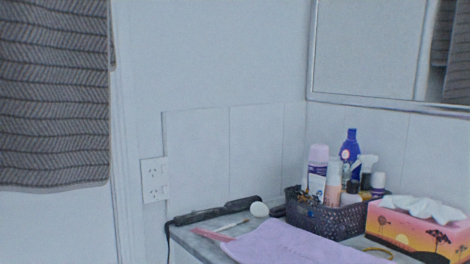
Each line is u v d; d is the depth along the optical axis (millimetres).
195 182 1137
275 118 1231
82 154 893
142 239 1084
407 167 1030
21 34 741
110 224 1043
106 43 845
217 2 1039
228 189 1206
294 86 1249
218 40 1069
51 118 816
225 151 1164
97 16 827
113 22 901
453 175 936
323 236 1017
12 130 798
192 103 1077
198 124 1093
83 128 881
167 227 1079
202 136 1110
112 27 897
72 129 864
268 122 1220
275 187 1306
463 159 911
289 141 1286
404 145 1026
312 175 1028
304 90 1275
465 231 851
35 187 837
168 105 1042
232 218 1155
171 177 1092
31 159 815
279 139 1262
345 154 1110
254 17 1109
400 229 938
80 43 831
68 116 852
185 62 1035
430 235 878
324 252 912
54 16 788
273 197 1313
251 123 1187
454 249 845
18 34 740
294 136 1292
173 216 1128
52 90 806
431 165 976
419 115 979
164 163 1054
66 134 854
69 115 854
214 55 1074
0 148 807
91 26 829
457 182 931
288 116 1256
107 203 1023
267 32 1144
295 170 1334
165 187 1070
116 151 987
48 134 817
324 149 1045
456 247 848
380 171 1058
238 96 1149
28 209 925
